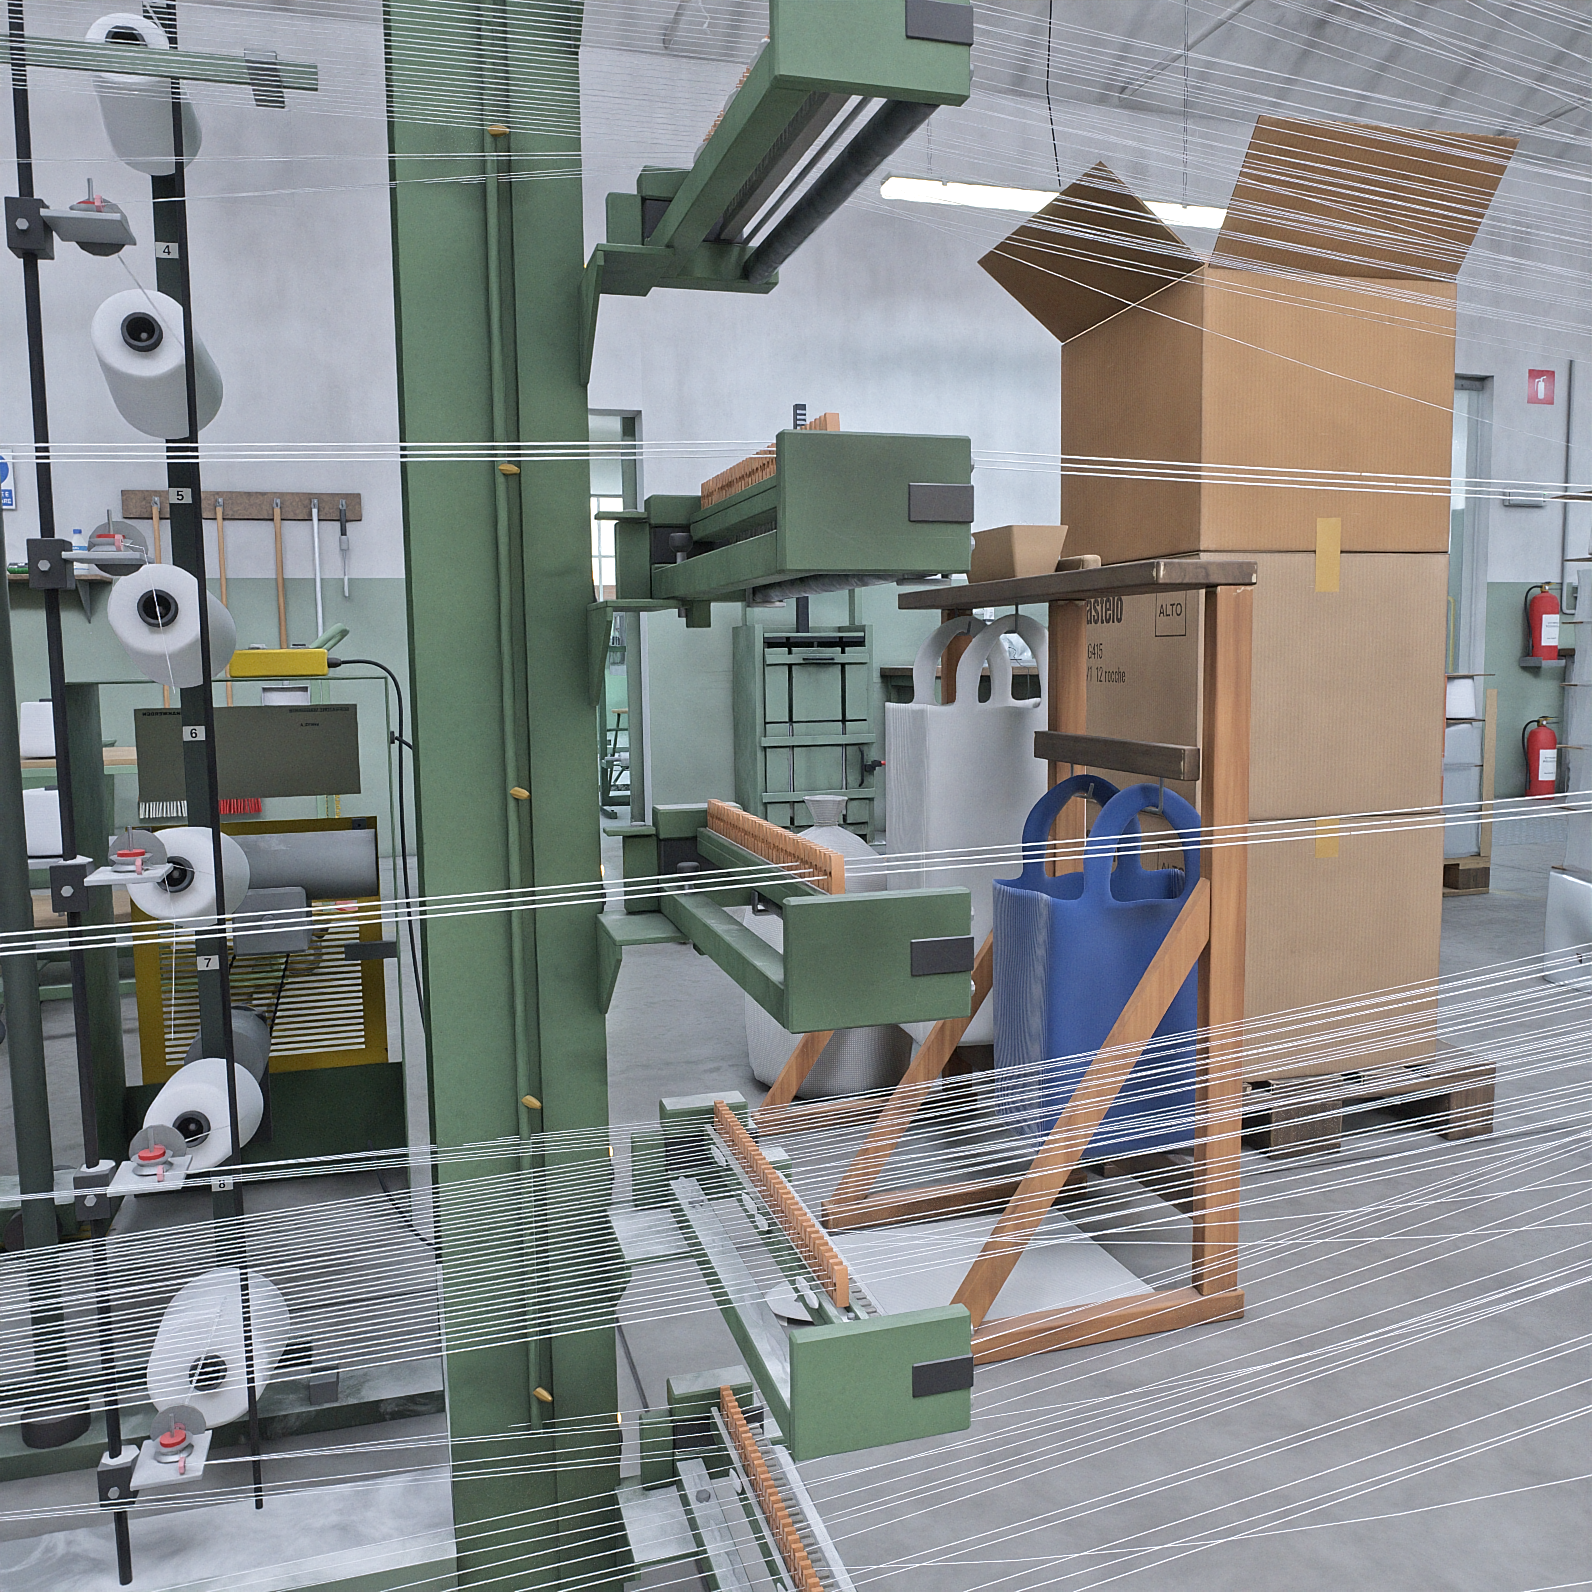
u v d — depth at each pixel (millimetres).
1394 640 2427
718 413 6588
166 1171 1174
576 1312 1201
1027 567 2164
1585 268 7985
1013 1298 1924
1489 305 7813
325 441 6089
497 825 1144
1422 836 2470
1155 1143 1956
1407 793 2464
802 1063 2619
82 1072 1137
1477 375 7869
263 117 5886
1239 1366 1742
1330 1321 1854
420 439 1096
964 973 812
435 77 1072
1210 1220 1840
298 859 2126
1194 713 2364
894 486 770
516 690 1138
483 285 1098
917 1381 829
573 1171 1188
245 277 5929
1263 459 2335
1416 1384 1691
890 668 6796
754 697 6290
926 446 773
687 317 6499
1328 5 6693
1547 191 7855
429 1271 2046
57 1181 2193
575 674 1147
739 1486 1102
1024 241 2595
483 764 1136
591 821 1163
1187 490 2359
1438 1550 1376
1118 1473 1519
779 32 726
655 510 1131
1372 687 2426
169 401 1356
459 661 1122
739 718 6584
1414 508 2409
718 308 6538
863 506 766
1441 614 2442
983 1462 1544
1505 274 7825
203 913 1379
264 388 5995
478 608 1122
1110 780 2698
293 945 2129
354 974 3986
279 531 6007
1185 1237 2129
